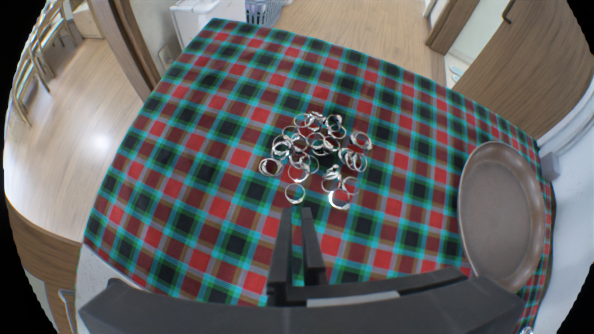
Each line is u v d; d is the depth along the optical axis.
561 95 0.319
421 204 0.255
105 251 0.192
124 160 0.236
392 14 1.700
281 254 0.070
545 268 0.228
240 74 0.299
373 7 1.705
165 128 0.258
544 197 0.282
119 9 0.536
